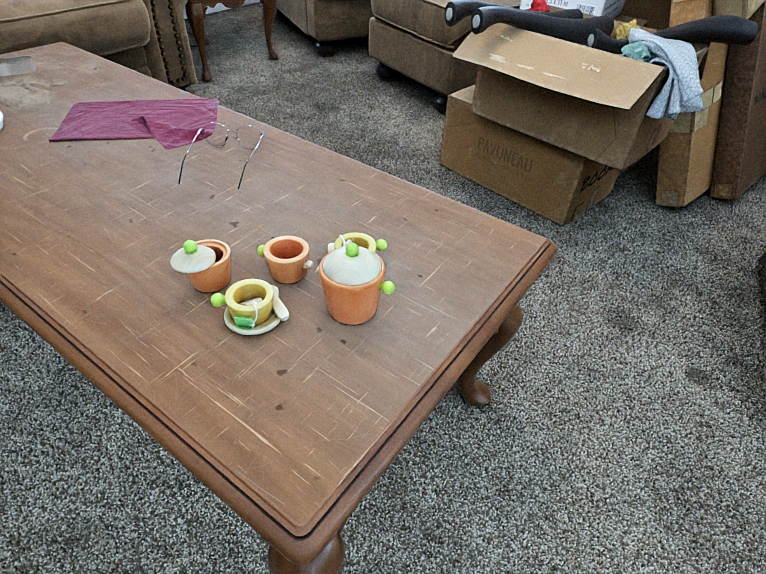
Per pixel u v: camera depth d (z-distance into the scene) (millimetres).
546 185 1412
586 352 1085
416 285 631
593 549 774
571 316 1161
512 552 761
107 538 755
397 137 1825
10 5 1317
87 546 745
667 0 1736
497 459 878
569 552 766
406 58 2004
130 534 758
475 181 1597
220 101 1994
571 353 1073
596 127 1188
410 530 782
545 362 1049
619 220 1477
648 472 879
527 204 1488
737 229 1469
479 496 826
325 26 2327
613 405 977
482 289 631
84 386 951
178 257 561
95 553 733
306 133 1815
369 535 773
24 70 1094
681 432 940
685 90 1006
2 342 1023
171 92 1059
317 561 508
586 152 1232
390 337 562
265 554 744
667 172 1479
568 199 1382
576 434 930
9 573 714
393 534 774
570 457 889
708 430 944
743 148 1476
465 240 708
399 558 748
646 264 1321
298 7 2447
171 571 720
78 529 761
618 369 1046
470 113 1496
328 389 505
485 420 937
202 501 797
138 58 1704
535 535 788
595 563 757
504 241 711
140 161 833
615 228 1448
